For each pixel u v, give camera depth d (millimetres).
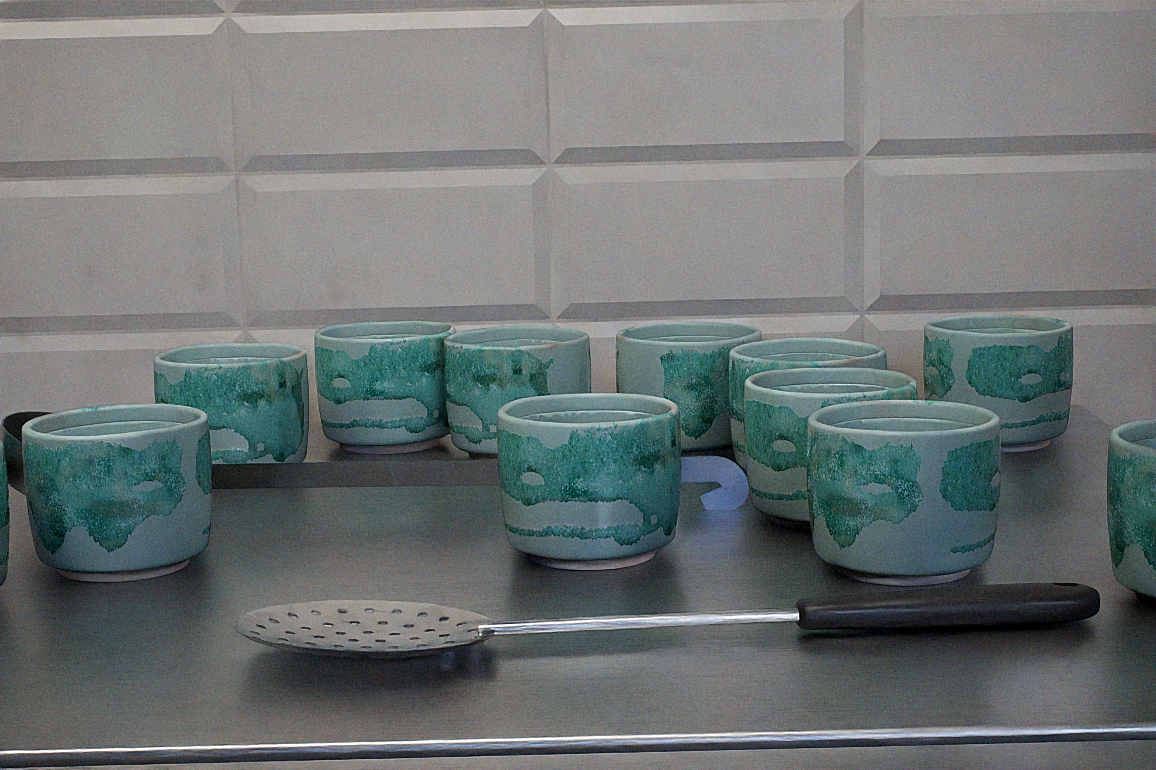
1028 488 1073
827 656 792
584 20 1286
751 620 816
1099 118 1297
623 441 909
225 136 1298
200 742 712
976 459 875
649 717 726
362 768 693
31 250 1310
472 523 1026
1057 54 1290
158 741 714
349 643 815
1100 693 740
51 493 915
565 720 725
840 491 883
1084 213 1307
